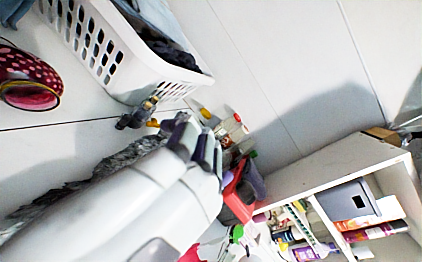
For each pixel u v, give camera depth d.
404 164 0.375
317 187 0.452
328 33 0.482
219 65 0.593
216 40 0.558
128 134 0.376
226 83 0.616
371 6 0.441
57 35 0.344
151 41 0.510
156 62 0.297
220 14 0.522
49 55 0.316
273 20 0.498
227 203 0.425
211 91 0.644
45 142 0.247
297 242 0.918
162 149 0.065
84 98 0.332
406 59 0.473
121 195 0.052
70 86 0.320
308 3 0.463
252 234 0.529
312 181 0.490
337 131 0.603
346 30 0.470
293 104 0.596
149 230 0.059
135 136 0.390
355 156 0.463
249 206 0.464
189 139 0.081
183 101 0.678
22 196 0.203
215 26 0.540
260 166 0.752
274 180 0.660
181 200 0.068
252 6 0.494
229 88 0.622
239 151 0.589
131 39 0.271
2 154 0.206
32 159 0.226
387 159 0.379
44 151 0.241
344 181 0.425
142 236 0.057
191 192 0.072
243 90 0.614
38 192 0.216
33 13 0.332
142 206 0.058
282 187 0.571
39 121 0.253
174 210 0.066
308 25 0.485
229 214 0.447
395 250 0.623
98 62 0.343
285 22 0.494
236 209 0.431
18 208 0.196
